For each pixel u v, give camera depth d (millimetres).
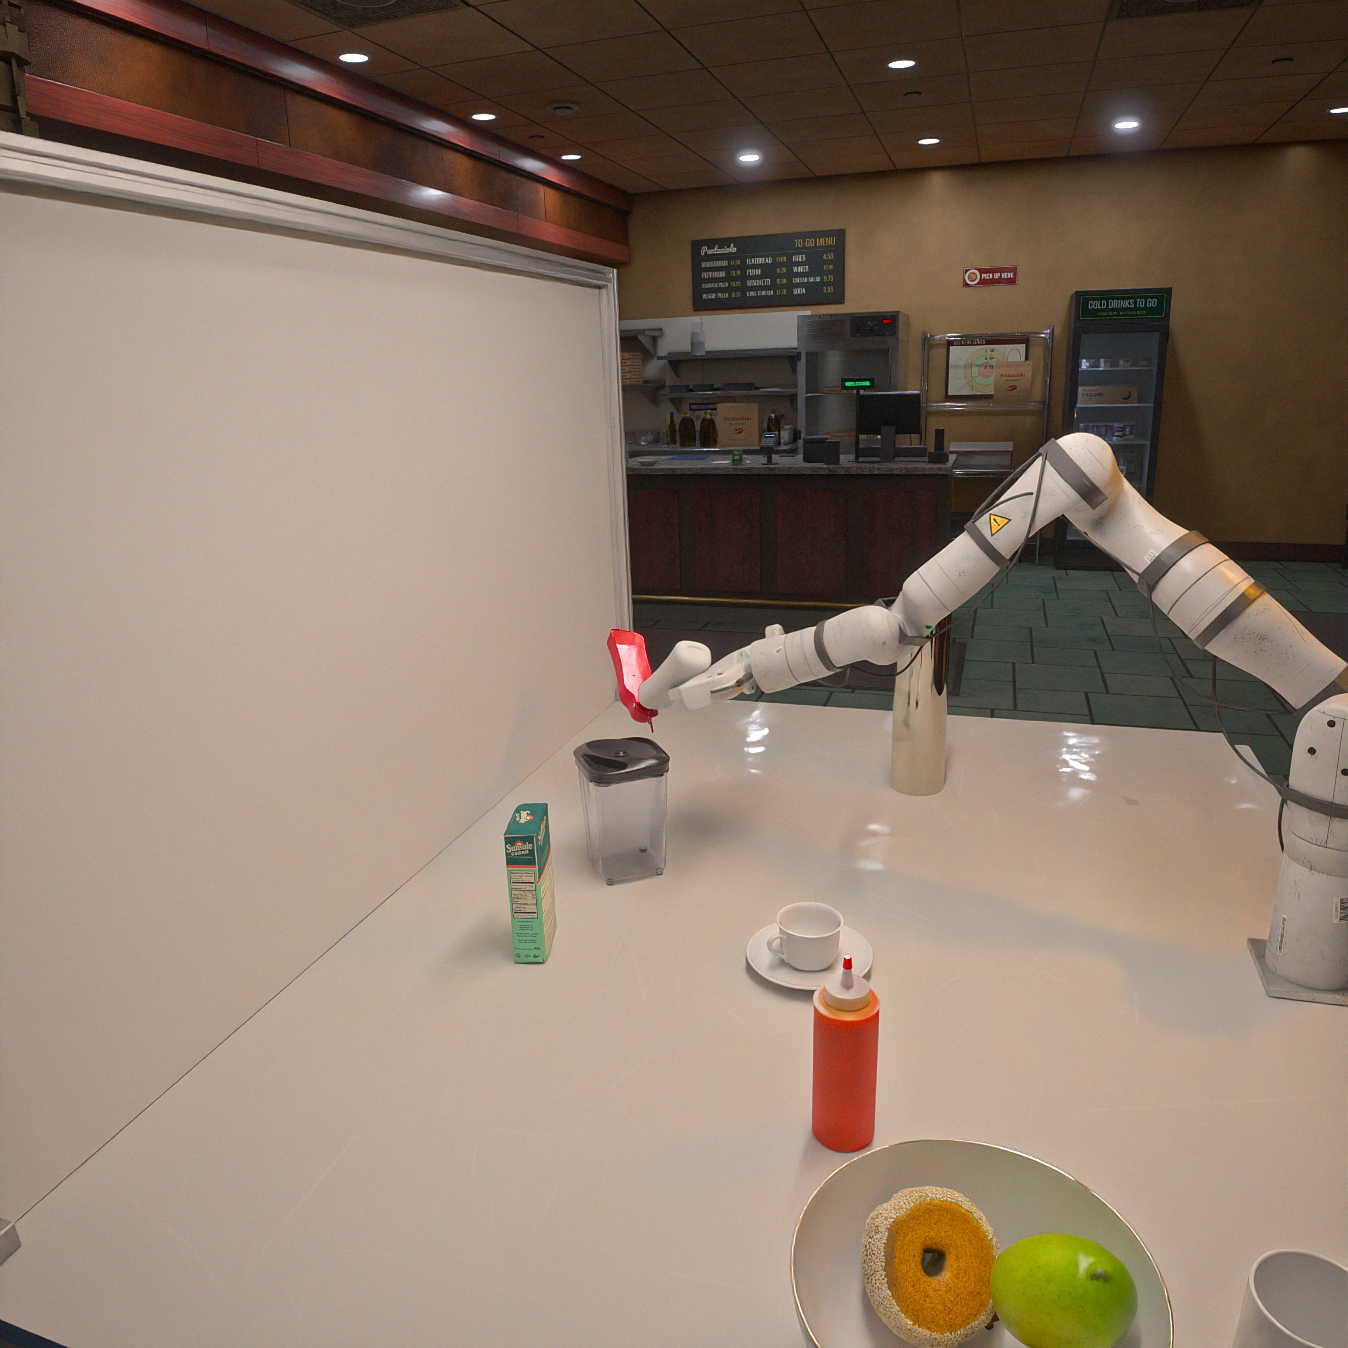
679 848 1479
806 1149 893
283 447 1108
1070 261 7142
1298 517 7150
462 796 1546
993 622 5793
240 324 1030
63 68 3179
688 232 7937
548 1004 1119
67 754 862
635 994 1132
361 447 1246
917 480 5396
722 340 8104
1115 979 1121
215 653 1028
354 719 1267
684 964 1187
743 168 7124
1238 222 6736
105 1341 718
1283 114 5793
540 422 1730
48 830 847
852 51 4526
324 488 1182
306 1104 969
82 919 885
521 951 1192
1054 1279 613
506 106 5258
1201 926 1217
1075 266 7141
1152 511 1176
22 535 807
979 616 5942
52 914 855
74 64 3217
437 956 1220
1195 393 7133
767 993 1125
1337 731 988
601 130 5868
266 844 1120
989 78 4998
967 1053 1011
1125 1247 652
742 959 1192
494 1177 873
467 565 1519
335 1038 1069
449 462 1450
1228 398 7074
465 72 4634
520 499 1676
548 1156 895
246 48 3904
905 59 4641
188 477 977
